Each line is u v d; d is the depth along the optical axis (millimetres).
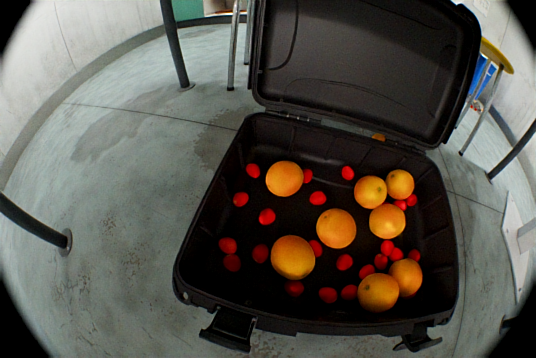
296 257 200
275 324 134
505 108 694
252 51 272
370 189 261
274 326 133
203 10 1481
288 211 303
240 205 287
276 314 140
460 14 95
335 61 283
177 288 152
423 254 231
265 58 304
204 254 235
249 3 455
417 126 300
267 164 365
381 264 221
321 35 260
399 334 107
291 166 282
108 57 1054
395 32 209
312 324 132
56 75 572
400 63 242
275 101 325
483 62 724
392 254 232
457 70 182
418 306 173
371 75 277
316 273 239
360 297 179
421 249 240
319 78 312
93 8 567
